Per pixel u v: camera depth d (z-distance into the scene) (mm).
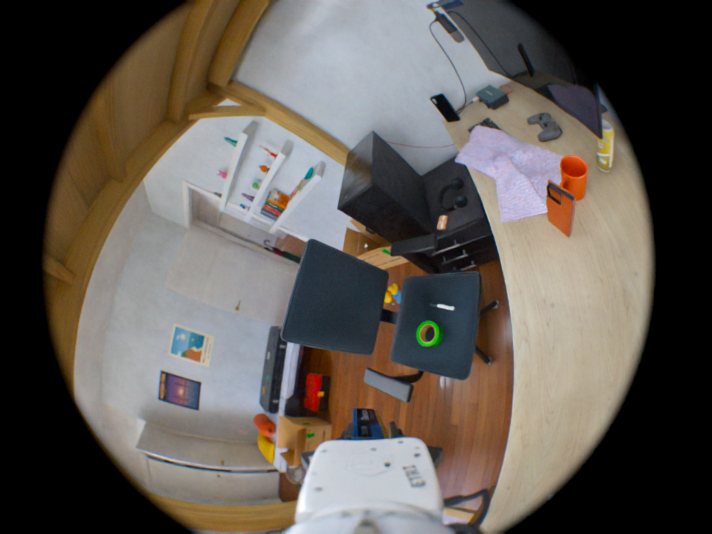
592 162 209
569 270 270
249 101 779
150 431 953
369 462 102
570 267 269
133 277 1521
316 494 67
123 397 934
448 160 1013
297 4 344
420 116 894
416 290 965
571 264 268
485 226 772
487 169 528
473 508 380
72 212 165
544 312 302
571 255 272
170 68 283
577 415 129
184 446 1115
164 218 1965
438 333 735
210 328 2105
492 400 747
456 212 874
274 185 1518
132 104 235
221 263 2325
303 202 1694
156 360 1473
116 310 1248
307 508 54
